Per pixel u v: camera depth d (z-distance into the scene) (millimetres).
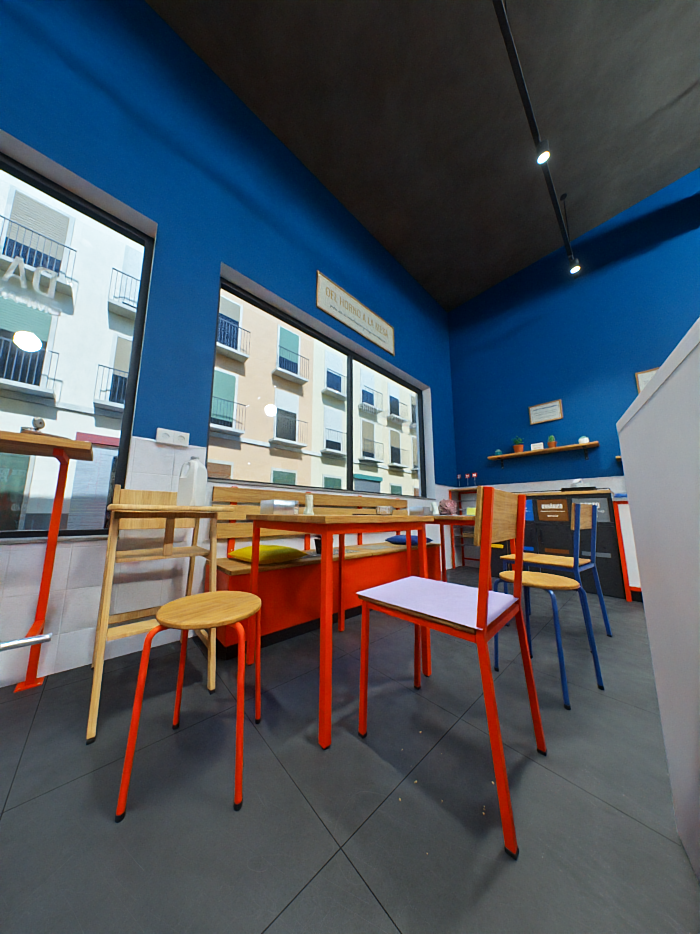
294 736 901
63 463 1286
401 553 2359
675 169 2677
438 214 3097
